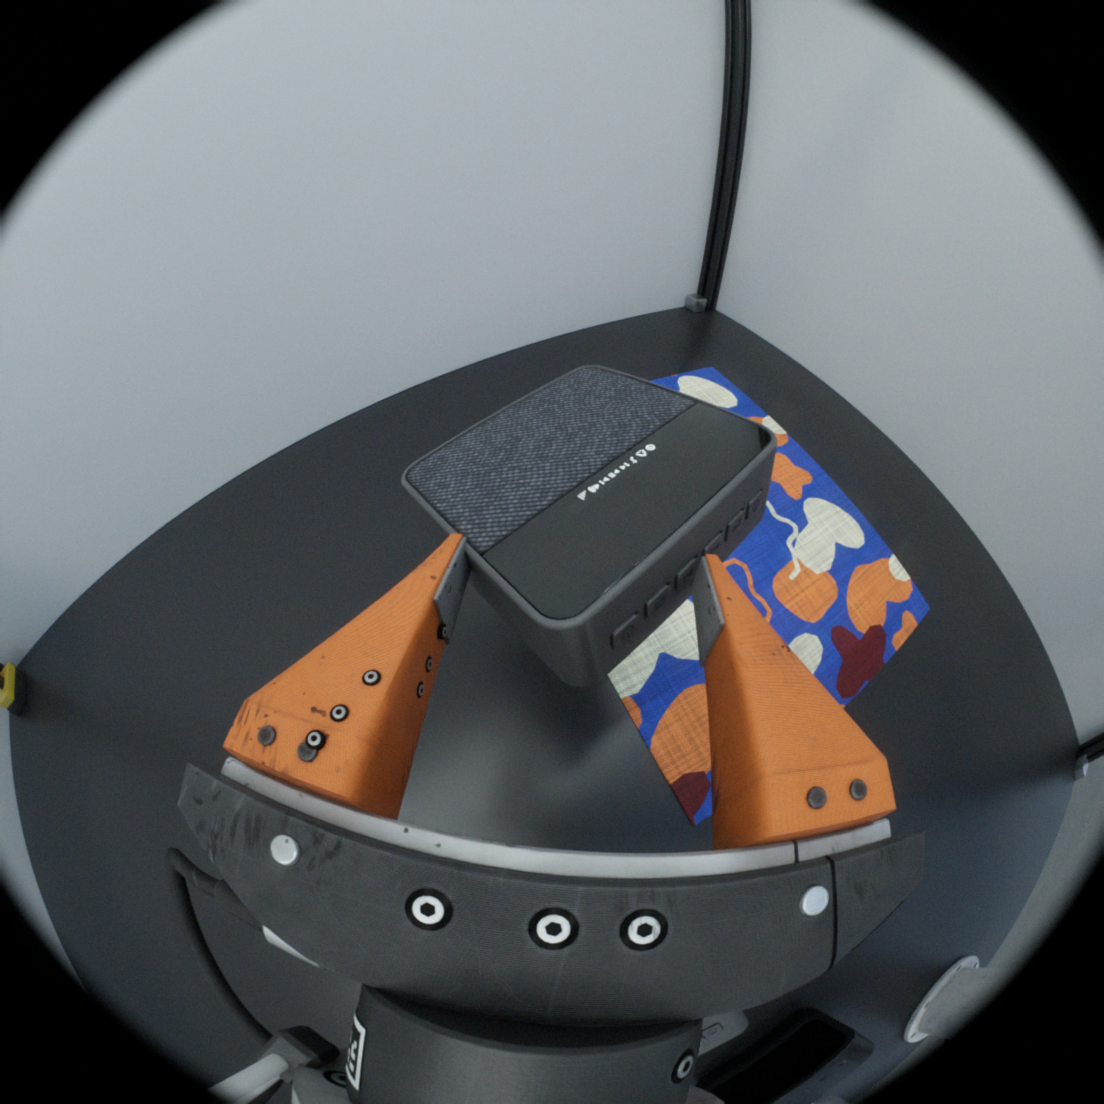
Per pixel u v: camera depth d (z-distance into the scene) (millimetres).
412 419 475
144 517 375
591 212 426
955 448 357
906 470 427
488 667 313
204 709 282
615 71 245
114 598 344
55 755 204
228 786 52
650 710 289
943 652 287
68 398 202
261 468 447
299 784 62
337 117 195
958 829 180
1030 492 252
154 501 374
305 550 376
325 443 462
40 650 284
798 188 351
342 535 385
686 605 334
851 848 51
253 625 331
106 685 279
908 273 295
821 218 357
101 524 326
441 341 484
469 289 445
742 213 465
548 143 320
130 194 115
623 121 317
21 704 212
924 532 369
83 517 297
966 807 190
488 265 430
